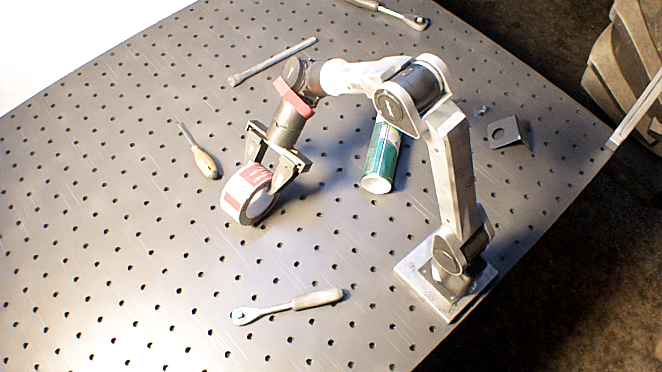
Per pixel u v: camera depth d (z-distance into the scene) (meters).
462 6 2.475
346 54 1.188
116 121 1.082
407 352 0.821
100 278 0.887
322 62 0.752
